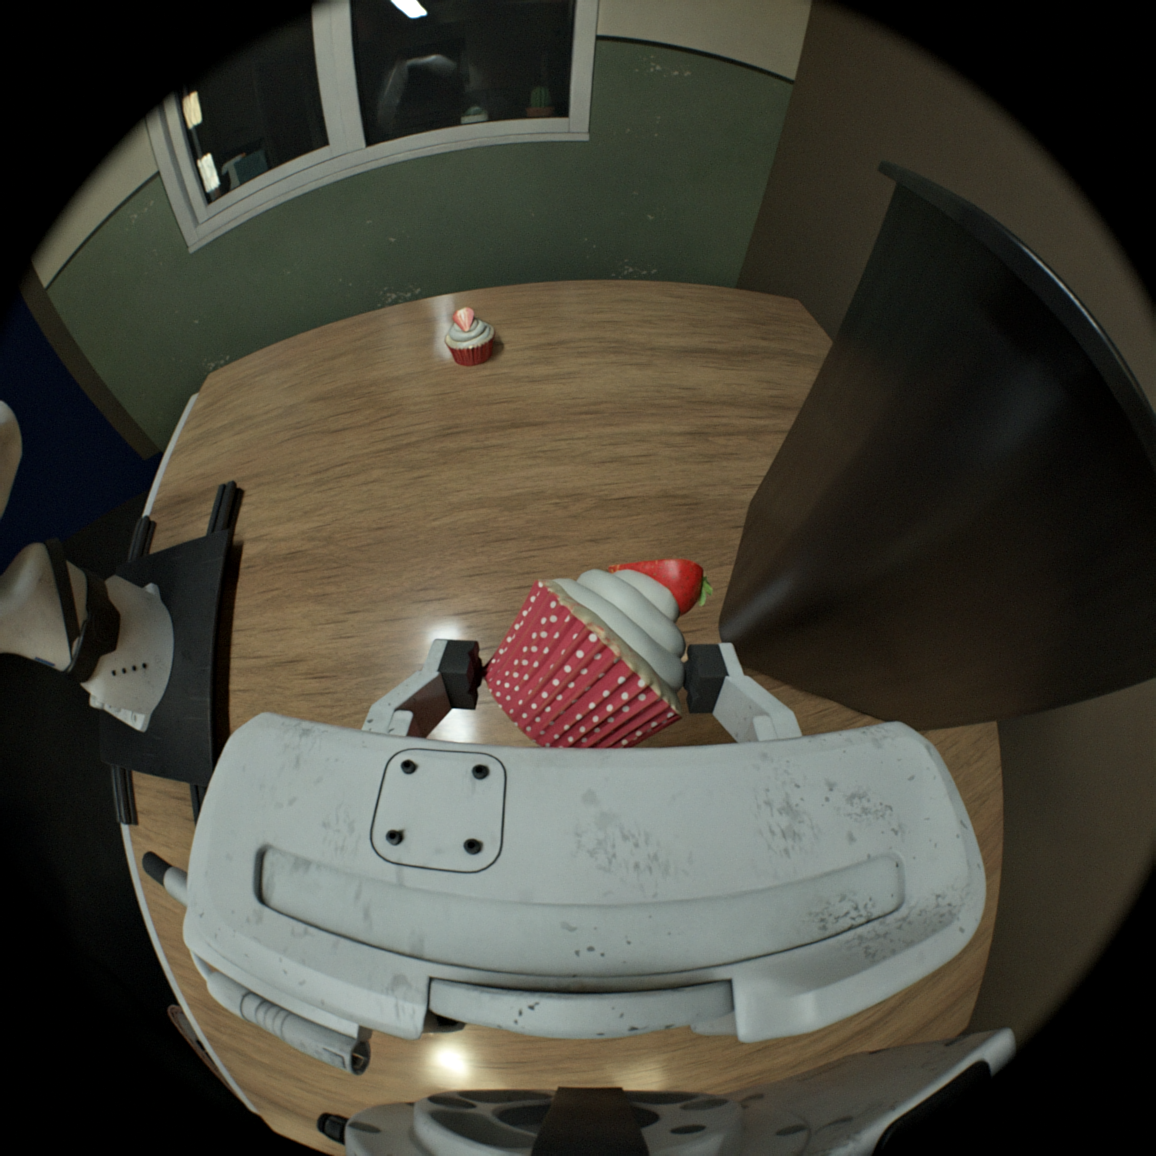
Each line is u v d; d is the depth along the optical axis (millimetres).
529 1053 223
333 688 360
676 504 449
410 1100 163
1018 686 172
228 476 448
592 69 416
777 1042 218
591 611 126
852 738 91
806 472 242
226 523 397
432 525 427
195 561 361
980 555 118
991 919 238
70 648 165
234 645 365
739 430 497
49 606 136
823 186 571
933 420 105
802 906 60
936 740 357
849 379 189
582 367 524
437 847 71
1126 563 55
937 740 357
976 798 324
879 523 153
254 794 72
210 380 537
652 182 789
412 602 396
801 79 331
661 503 448
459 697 131
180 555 362
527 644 131
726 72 386
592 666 120
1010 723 455
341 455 460
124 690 245
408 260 918
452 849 71
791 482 275
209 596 347
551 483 451
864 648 238
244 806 69
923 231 88
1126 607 64
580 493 448
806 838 71
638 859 71
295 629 378
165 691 301
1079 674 118
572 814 79
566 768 89
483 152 640
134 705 261
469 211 815
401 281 981
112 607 232
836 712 371
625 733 126
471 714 361
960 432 94
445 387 504
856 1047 189
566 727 122
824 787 80
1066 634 109
